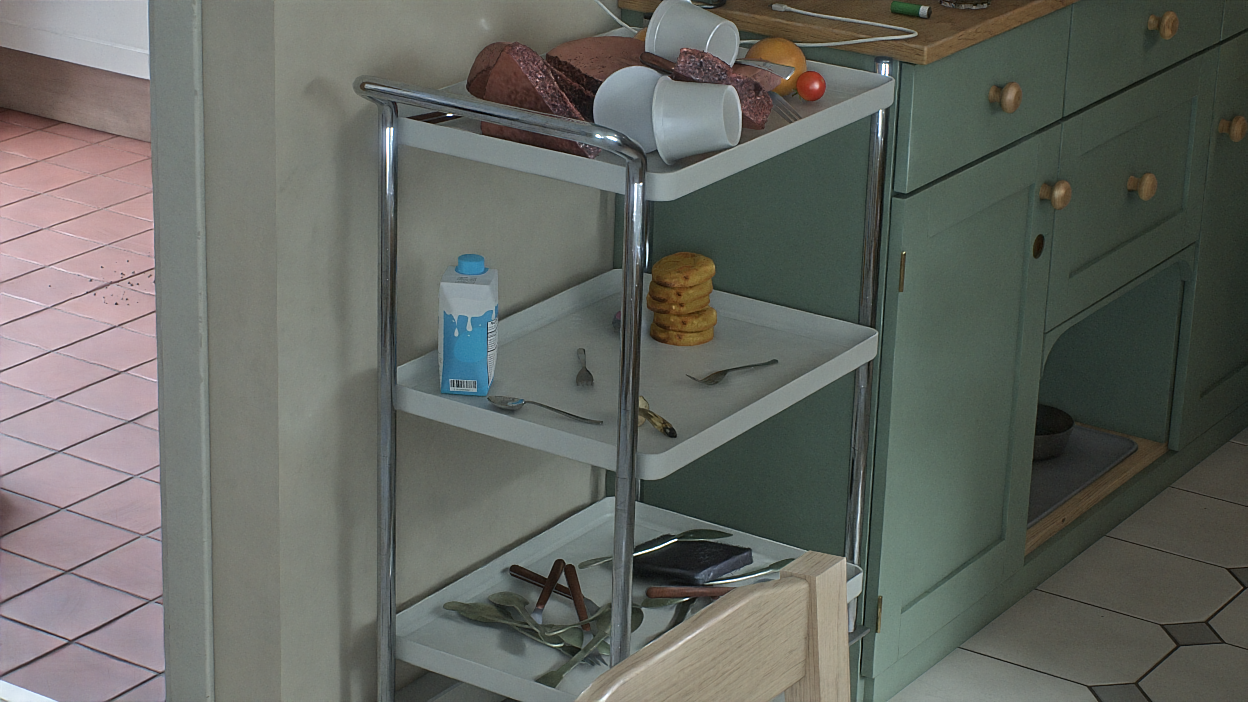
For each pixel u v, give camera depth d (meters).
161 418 3.349
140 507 4.290
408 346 3.426
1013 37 3.650
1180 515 4.377
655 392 3.371
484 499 3.634
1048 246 3.882
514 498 3.692
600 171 3.052
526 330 3.547
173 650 3.424
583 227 3.689
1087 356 4.492
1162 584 4.145
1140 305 4.418
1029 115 3.741
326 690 3.438
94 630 3.910
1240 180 4.456
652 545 3.671
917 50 3.419
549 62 3.363
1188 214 4.283
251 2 3.102
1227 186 4.415
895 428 3.611
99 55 5.965
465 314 3.303
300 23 3.129
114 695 3.733
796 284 3.614
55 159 5.899
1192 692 3.832
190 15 3.136
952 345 3.717
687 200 3.671
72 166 5.858
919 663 3.841
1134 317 4.429
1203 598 4.105
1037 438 4.343
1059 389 4.535
